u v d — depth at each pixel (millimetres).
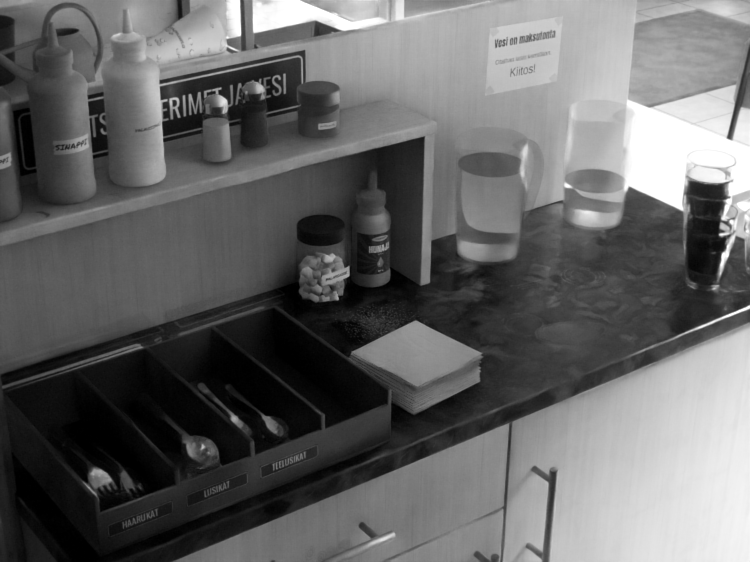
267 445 1632
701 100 5403
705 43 6053
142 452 1527
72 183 1626
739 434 2114
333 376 1708
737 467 2148
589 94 2230
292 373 1779
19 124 1657
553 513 1827
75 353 1828
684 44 6036
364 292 1990
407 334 1797
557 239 2154
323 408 1705
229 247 1917
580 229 2188
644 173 2811
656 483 2028
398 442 1647
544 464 1847
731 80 5607
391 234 2036
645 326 1906
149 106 1648
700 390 2003
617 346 1856
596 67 2215
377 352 1756
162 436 1647
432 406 1719
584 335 1881
